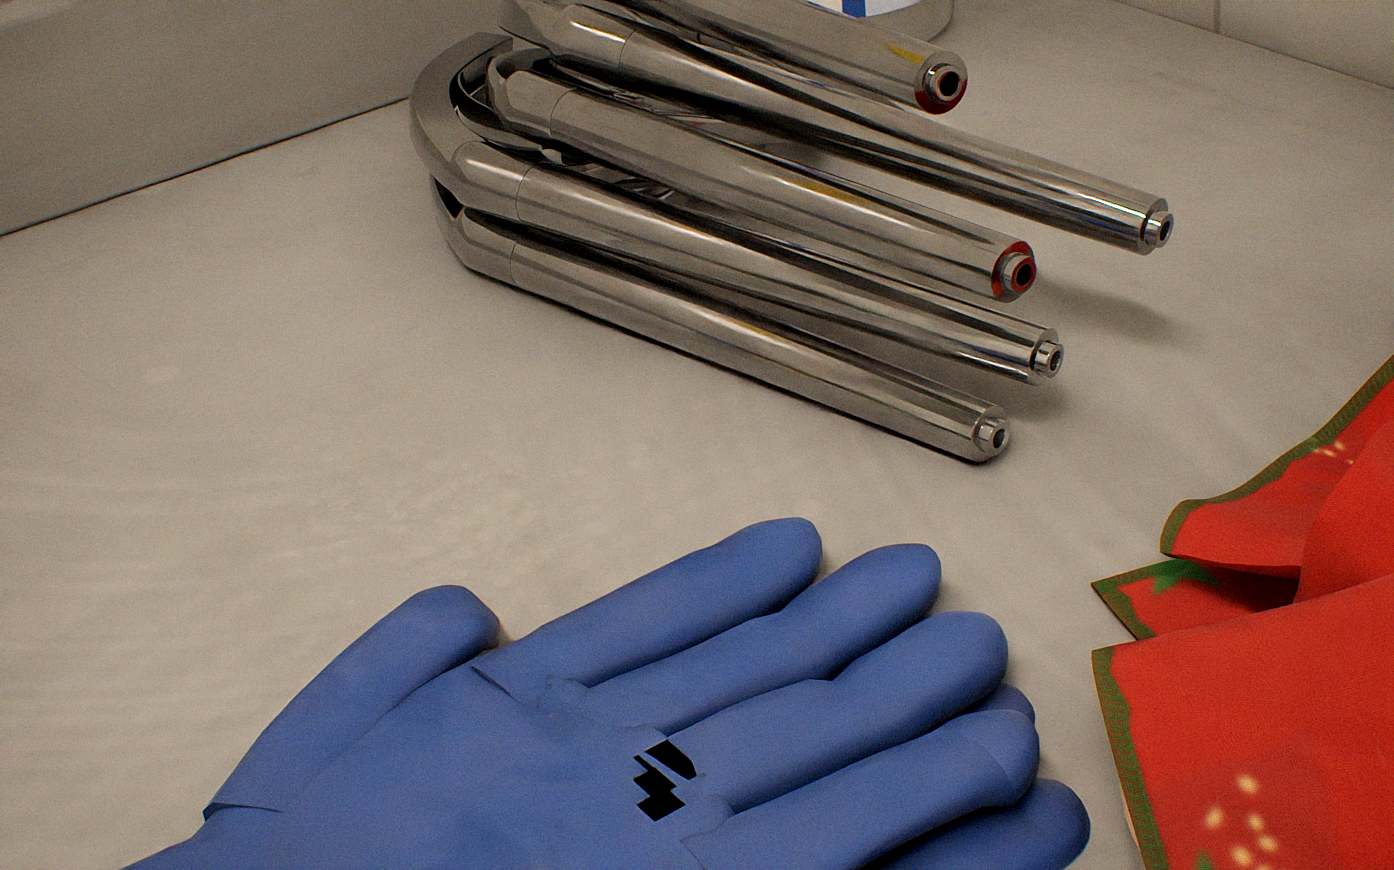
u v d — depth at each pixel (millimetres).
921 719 381
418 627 408
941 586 430
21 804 400
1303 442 447
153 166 639
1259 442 464
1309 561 367
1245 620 350
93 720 420
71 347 557
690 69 523
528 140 546
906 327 473
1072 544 438
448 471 486
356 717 387
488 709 387
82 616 451
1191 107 617
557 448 490
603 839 353
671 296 515
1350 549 361
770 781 365
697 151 494
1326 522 364
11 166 614
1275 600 412
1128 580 421
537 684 394
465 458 490
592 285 529
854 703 380
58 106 616
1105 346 505
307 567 458
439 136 564
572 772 367
